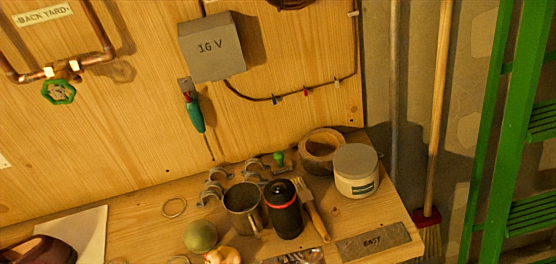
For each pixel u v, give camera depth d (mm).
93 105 891
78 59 779
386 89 1049
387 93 1058
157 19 801
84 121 911
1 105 848
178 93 914
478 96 1130
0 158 926
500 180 1068
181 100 927
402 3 906
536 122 953
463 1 933
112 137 952
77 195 1041
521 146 967
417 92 1077
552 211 1142
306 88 968
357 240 877
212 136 1009
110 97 887
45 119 889
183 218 991
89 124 918
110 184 1040
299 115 1022
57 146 938
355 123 1076
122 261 937
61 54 807
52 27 771
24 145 919
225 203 910
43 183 996
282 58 911
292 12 848
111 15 779
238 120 994
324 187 987
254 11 830
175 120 957
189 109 899
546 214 1140
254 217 890
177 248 937
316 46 909
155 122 950
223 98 946
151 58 849
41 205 1038
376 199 941
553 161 1391
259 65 910
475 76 1082
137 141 973
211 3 802
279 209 831
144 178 1050
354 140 1074
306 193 959
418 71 1034
